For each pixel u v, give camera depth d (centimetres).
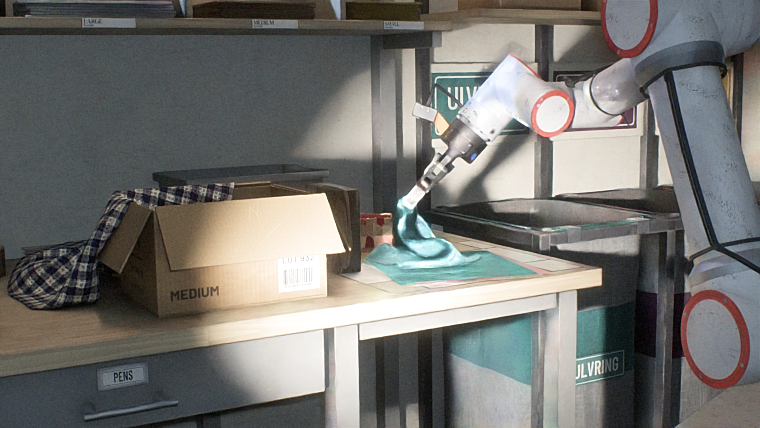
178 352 137.1
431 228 236.3
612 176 263.0
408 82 228.7
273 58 211.5
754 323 113.3
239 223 140.9
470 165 239.9
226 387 141.2
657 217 213.7
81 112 192.8
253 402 143.6
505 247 191.8
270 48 210.9
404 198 177.7
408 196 177.6
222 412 214.7
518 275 163.1
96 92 193.8
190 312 141.7
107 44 193.8
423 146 227.8
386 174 220.8
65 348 126.2
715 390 229.7
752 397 143.3
